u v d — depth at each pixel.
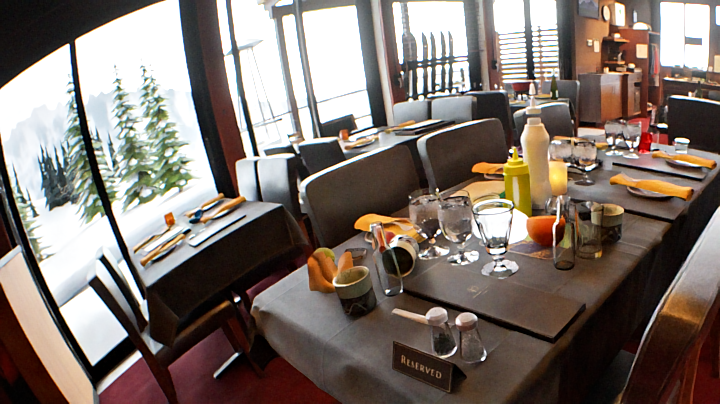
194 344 1.419
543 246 0.989
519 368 0.666
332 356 0.737
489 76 4.146
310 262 0.886
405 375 0.667
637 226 1.069
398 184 1.390
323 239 1.224
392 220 1.089
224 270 1.446
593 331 0.820
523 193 1.070
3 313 0.689
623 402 0.581
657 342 0.486
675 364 0.490
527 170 1.041
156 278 1.179
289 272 2.703
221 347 2.051
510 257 0.957
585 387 0.896
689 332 0.459
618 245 0.982
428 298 0.826
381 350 0.720
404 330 0.762
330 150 1.879
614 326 0.930
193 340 1.407
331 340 0.753
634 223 1.085
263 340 1.027
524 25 4.459
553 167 1.214
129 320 1.101
